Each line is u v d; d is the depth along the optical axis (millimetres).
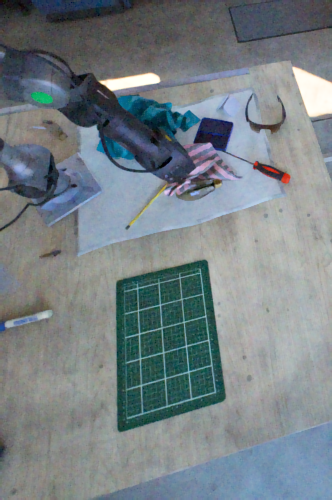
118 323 620
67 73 450
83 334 612
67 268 666
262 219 724
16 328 614
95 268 667
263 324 628
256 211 732
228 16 2337
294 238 706
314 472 1211
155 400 567
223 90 888
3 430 545
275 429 555
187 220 715
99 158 781
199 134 814
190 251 688
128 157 766
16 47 2148
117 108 514
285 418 562
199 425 555
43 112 840
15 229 700
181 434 549
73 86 446
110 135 528
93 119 496
